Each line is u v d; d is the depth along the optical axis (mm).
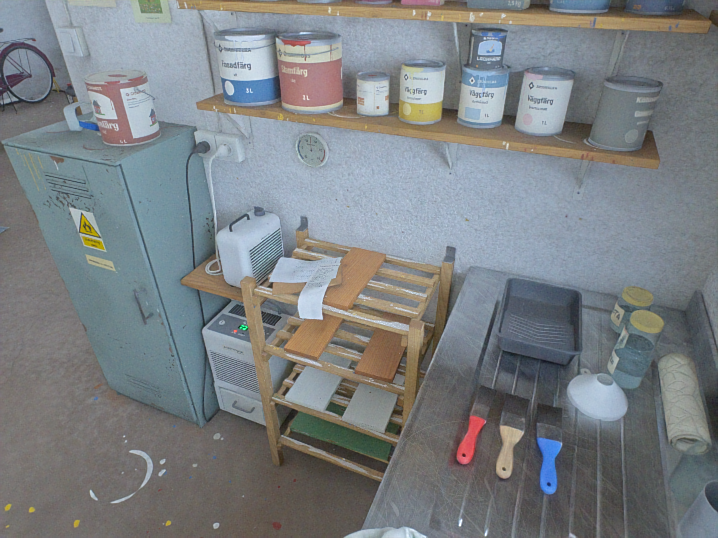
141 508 1766
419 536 776
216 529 1701
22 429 2058
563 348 1127
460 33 1165
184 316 1792
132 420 2096
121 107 1408
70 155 1417
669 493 869
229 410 2085
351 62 1308
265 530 1698
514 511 846
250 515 1743
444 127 1133
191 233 1689
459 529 820
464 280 1539
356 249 1574
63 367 2363
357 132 1412
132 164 1417
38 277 3013
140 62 1587
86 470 1895
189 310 1812
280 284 1433
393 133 1146
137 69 1607
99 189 1448
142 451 1967
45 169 1500
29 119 5823
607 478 898
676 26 834
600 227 1279
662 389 1032
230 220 1811
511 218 1365
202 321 1902
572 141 1049
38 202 1610
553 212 1308
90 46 1634
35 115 5963
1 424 2080
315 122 1212
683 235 1208
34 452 1964
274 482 1851
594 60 1086
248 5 1119
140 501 1788
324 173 1533
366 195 1515
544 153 1034
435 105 1138
